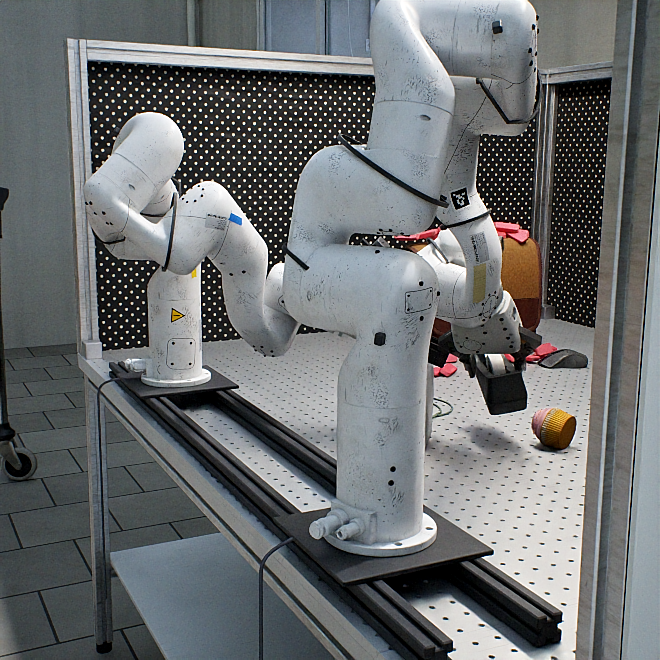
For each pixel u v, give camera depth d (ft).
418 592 3.122
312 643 5.852
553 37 9.234
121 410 5.647
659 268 1.658
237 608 6.291
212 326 7.243
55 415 13.595
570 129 8.070
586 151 7.910
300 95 7.237
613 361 1.784
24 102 17.532
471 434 4.898
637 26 1.668
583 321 8.100
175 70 6.771
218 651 5.750
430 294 3.042
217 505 4.064
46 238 18.135
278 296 4.770
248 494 3.806
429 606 3.029
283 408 5.365
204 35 18.516
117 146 4.589
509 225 6.979
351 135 7.492
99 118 6.590
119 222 4.285
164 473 11.166
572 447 4.698
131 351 6.875
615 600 1.816
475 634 2.854
